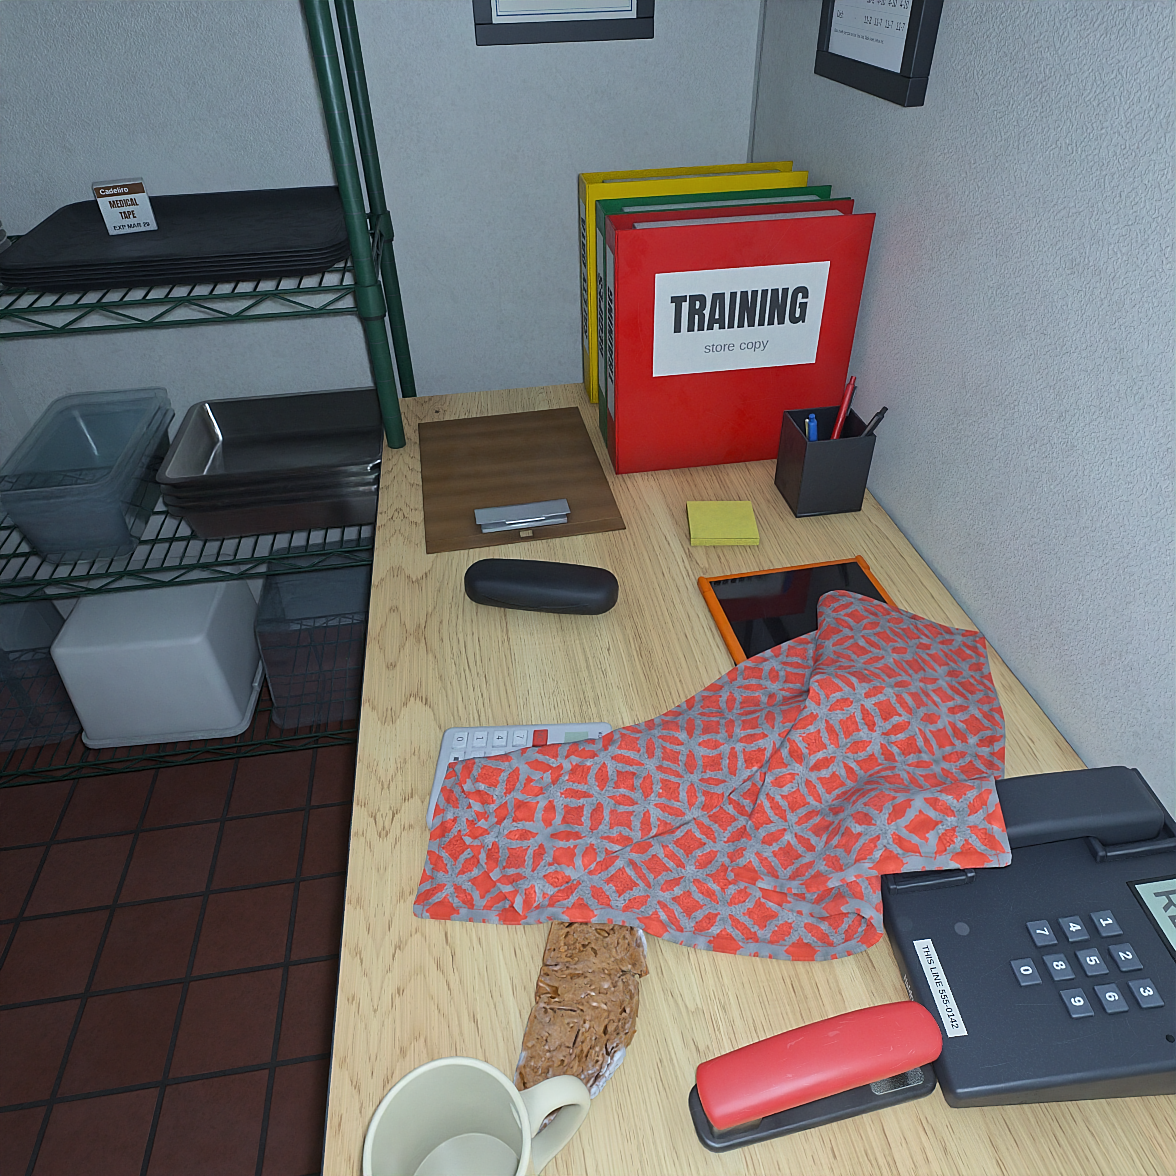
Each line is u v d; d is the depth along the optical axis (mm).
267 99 1176
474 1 1127
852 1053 465
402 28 1150
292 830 1538
